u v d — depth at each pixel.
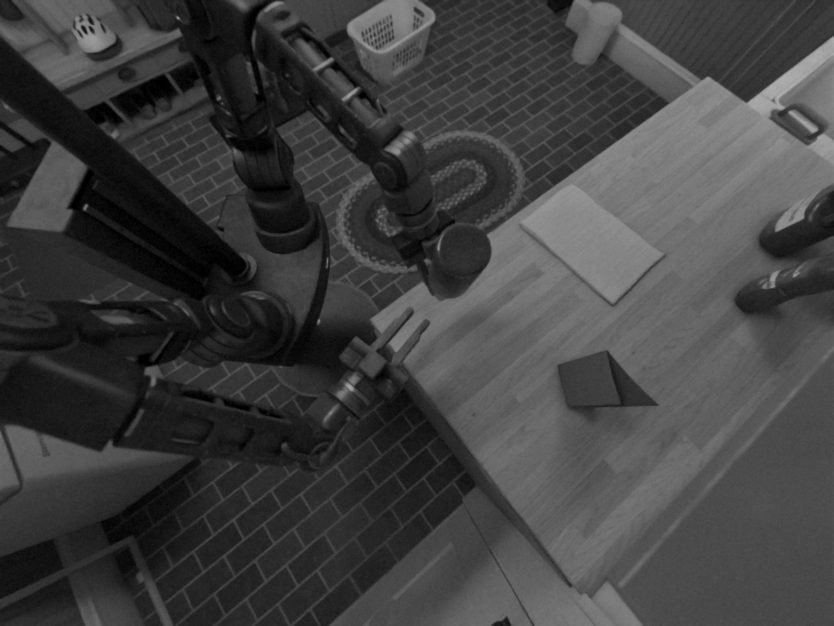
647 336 0.762
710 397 0.720
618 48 2.333
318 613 1.387
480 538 1.121
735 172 0.908
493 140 2.162
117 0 1.832
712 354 0.750
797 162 0.920
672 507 0.310
